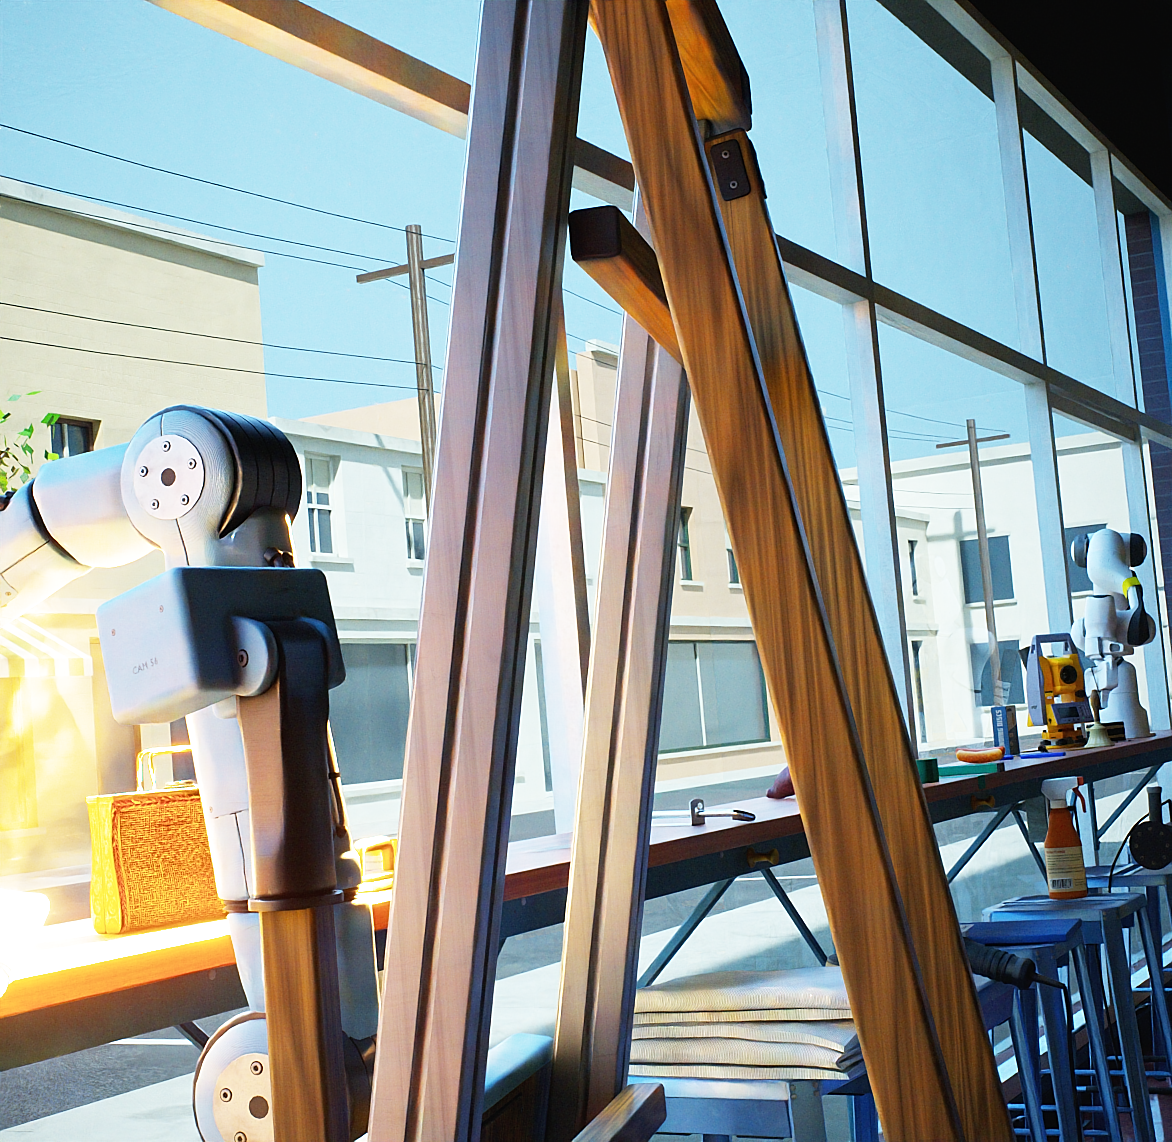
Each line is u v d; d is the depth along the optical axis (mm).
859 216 4889
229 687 1010
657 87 993
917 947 1343
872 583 4833
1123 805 6214
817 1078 2469
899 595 4818
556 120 1000
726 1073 2528
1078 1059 5748
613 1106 1319
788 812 3179
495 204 1003
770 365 1395
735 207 1409
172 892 1954
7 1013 1584
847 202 4906
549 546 3333
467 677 988
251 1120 1238
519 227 999
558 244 1024
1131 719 5822
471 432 997
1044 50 6876
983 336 5774
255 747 1017
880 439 4838
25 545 1376
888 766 1356
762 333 1398
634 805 1389
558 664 3315
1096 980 5095
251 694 1009
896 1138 929
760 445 968
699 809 3025
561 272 1035
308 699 1015
